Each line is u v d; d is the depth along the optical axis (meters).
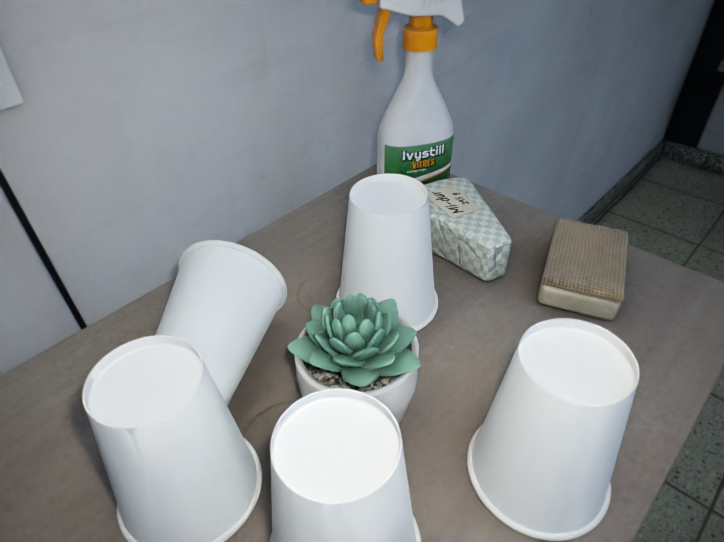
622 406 0.267
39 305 0.503
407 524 0.275
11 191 0.419
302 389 0.350
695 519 1.068
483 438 0.337
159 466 0.274
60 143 0.455
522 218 0.579
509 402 0.297
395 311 0.356
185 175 0.560
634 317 0.463
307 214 0.593
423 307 0.450
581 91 1.282
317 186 0.722
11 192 0.419
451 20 0.498
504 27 0.901
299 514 0.238
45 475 0.361
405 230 0.398
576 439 0.275
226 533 0.324
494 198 0.610
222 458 0.303
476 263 0.494
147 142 0.513
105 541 0.327
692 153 2.102
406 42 0.505
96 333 0.461
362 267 0.422
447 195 0.534
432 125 0.548
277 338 0.452
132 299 0.578
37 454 0.373
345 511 0.230
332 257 0.534
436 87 0.536
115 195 0.512
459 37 0.818
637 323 0.457
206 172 0.579
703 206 1.908
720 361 0.424
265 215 0.673
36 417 0.396
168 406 0.276
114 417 0.271
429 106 0.538
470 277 0.507
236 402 0.403
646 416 0.387
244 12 0.530
